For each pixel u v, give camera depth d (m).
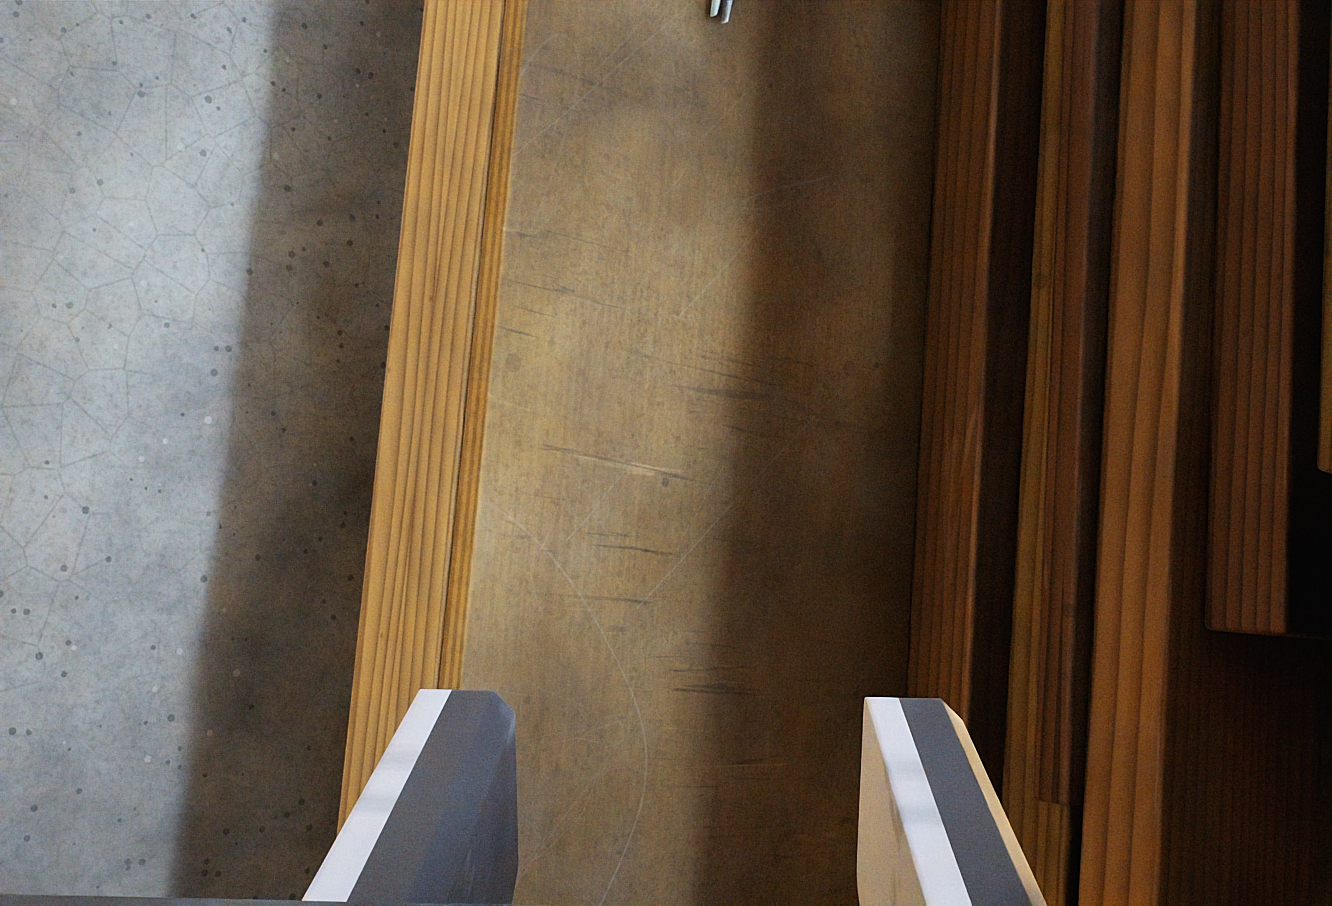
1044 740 0.674
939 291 0.757
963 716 0.712
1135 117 0.703
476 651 0.578
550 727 0.599
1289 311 0.659
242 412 0.950
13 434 0.859
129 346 0.905
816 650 0.701
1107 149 0.707
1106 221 0.703
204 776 0.923
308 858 0.966
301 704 0.967
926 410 0.753
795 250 0.704
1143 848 0.643
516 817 0.146
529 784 0.592
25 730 0.856
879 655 0.729
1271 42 0.682
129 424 0.903
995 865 0.109
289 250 0.977
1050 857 0.697
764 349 0.687
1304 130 0.673
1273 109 0.677
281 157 0.976
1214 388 0.680
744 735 0.668
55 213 0.880
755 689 0.674
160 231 0.921
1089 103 0.702
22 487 0.861
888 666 0.733
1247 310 0.673
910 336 0.755
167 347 0.920
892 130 0.753
